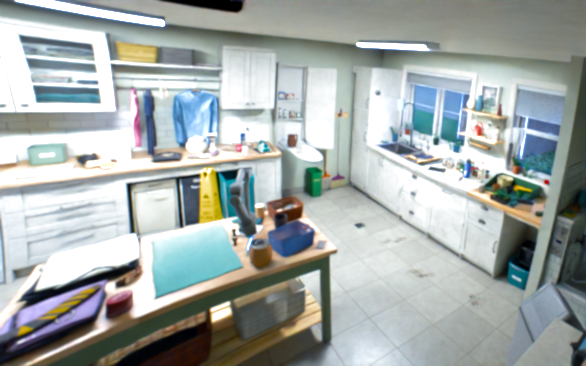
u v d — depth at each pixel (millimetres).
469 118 4182
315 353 2130
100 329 1307
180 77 3419
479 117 4085
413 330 2479
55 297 1398
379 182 4705
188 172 3181
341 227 4011
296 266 1950
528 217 2932
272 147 4061
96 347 1334
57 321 1287
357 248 3594
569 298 2409
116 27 2982
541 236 2535
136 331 1405
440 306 2809
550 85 3353
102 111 2851
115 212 2827
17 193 2477
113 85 2879
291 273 1931
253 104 3792
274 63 3912
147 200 3018
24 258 2583
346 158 5386
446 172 3995
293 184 4759
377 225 4200
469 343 2399
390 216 4506
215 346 1889
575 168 2533
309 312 2261
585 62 2271
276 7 1341
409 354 2234
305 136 4598
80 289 1433
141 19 2149
